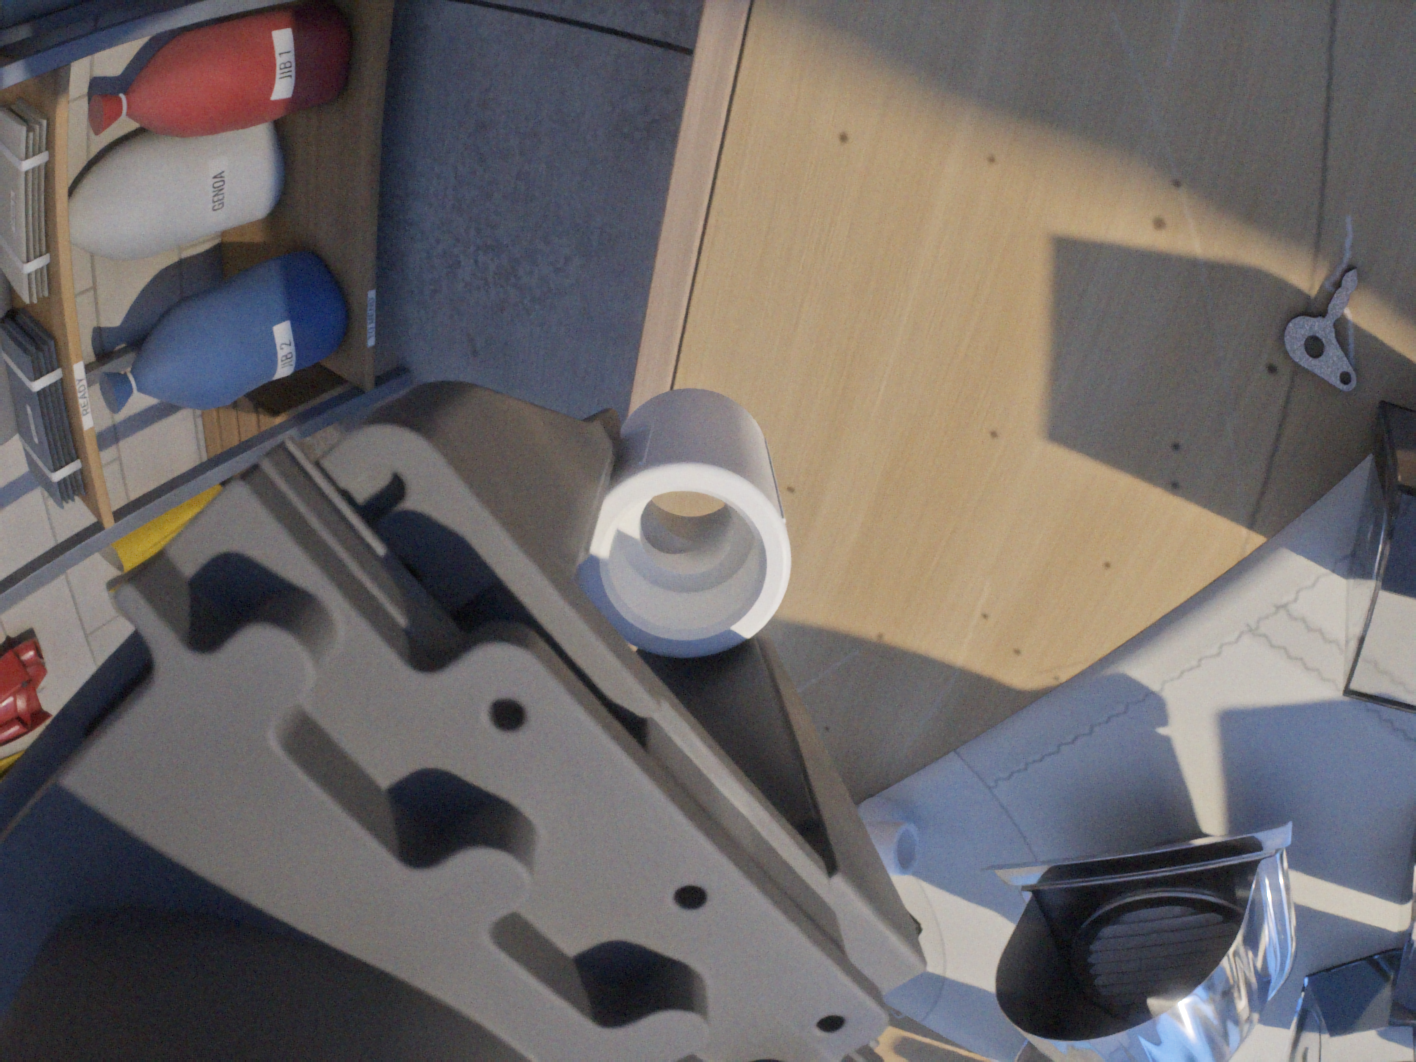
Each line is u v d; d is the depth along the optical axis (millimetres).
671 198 403
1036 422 353
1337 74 213
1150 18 250
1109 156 288
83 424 1255
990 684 423
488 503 70
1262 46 228
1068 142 294
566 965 67
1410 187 214
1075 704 399
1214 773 368
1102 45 267
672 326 436
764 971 70
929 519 403
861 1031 73
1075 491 356
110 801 57
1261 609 325
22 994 51
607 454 122
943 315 356
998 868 398
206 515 56
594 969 69
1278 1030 393
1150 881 359
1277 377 285
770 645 137
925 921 524
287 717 58
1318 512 294
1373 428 265
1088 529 360
